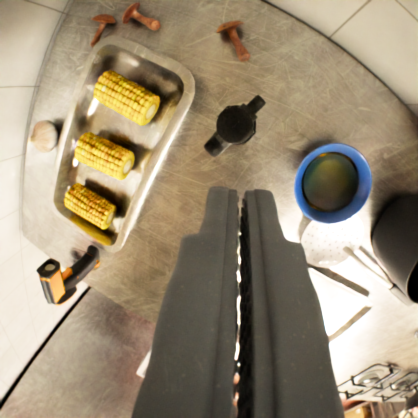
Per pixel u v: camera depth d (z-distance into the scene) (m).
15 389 0.543
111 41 0.221
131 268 0.423
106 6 0.227
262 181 0.315
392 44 0.141
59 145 0.292
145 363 0.441
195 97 0.279
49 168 0.358
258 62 0.248
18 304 0.539
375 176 0.283
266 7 0.213
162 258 0.399
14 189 0.374
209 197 0.078
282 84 0.256
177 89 0.276
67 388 0.725
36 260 0.582
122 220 0.375
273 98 0.266
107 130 0.312
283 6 0.202
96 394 0.786
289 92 0.259
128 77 0.275
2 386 0.466
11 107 0.264
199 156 0.313
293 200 0.319
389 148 0.262
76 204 0.323
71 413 0.632
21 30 0.181
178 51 0.254
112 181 0.348
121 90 0.243
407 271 0.220
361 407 2.129
